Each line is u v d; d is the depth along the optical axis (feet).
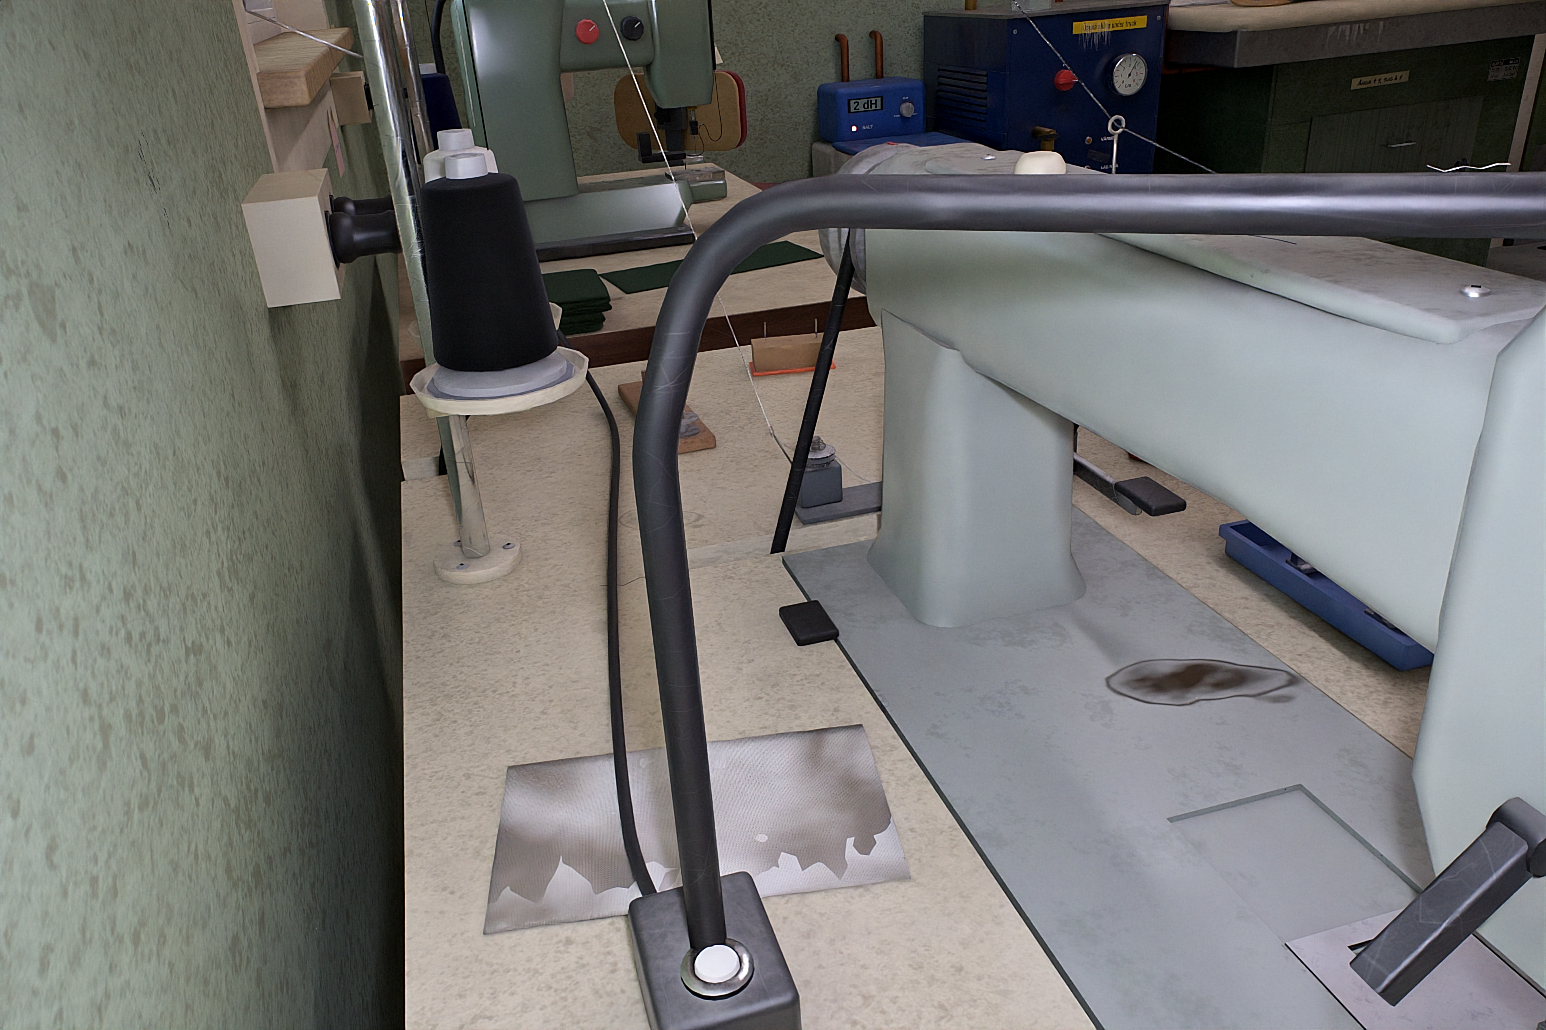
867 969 1.319
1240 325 1.140
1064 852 1.464
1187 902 1.376
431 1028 1.285
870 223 0.853
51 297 1.138
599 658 1.955
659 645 1.046
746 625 2.022
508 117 4.618
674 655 1.045
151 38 1.811
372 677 3.030
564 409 3.100
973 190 0.813
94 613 1.093
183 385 1.592
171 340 1.573
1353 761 1.589
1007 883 1.421
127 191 1.494
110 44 1.553
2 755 0.855
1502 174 0.704
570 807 1.600
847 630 1.979
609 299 3.740
